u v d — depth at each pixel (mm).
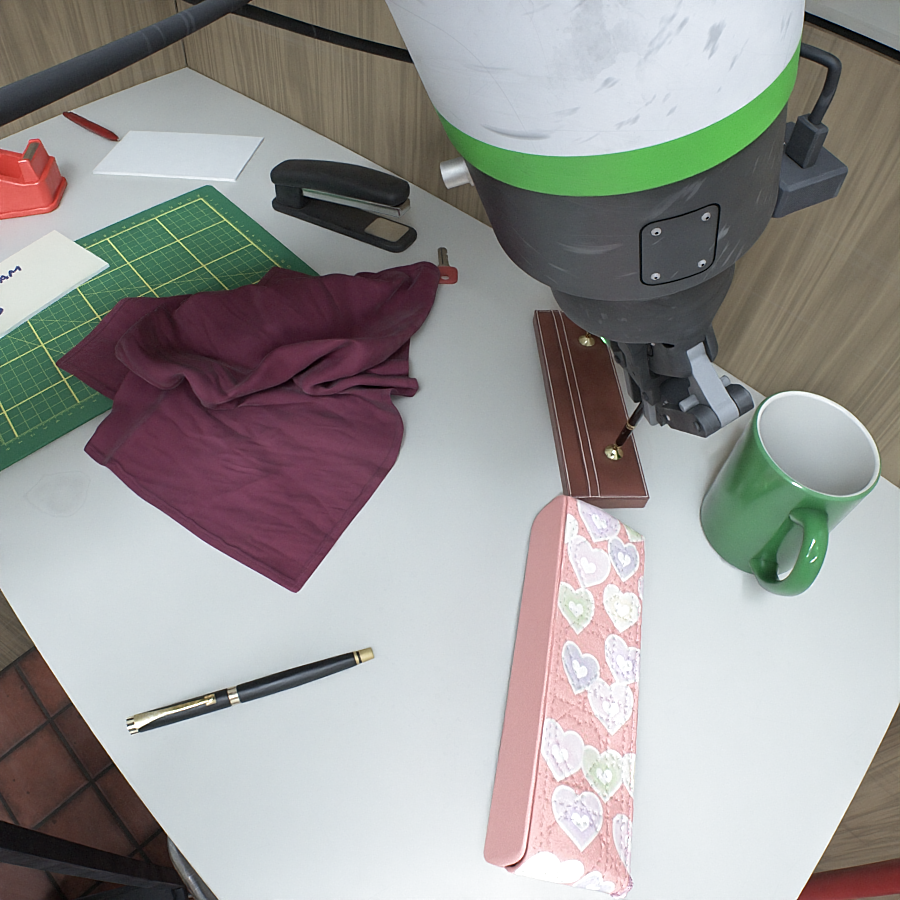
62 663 354
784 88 148
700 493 450
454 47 135
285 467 444
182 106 759
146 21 758
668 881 304
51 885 1032
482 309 551
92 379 477
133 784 319
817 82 354
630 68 126
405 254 590
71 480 429
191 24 119
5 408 458
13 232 595
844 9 319
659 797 330
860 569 419
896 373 421
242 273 559
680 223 173
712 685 368
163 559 399
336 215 609
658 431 482
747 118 145
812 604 402
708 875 306
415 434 468
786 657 380
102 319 511
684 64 126
